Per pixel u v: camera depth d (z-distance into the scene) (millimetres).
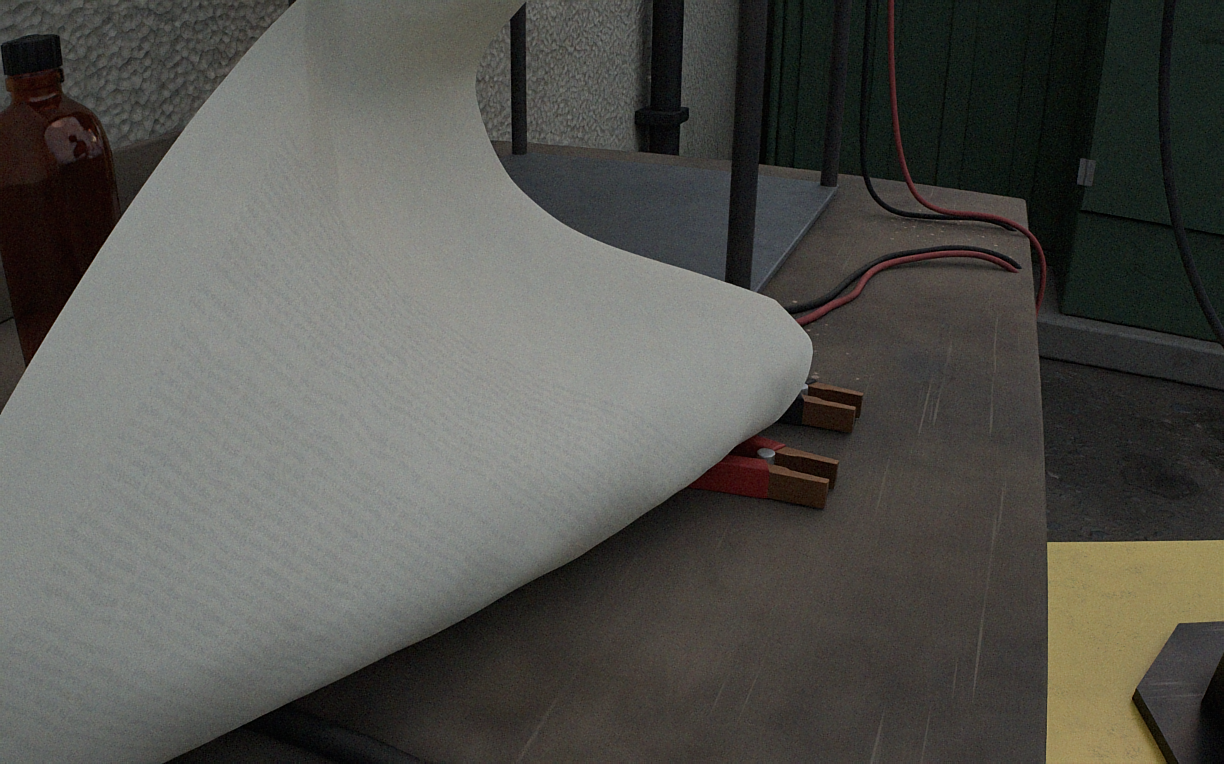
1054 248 2504
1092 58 2056
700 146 2509
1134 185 1968
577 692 327
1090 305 2137
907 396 544
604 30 1777
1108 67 1888
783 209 883
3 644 187
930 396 545
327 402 264
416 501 284
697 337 427
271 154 266
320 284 274
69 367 202
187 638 225
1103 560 655
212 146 243
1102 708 519
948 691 326
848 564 397
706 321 445
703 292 484
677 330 426
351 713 314
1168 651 548
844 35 903
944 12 2359
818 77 2549
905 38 2427
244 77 256
